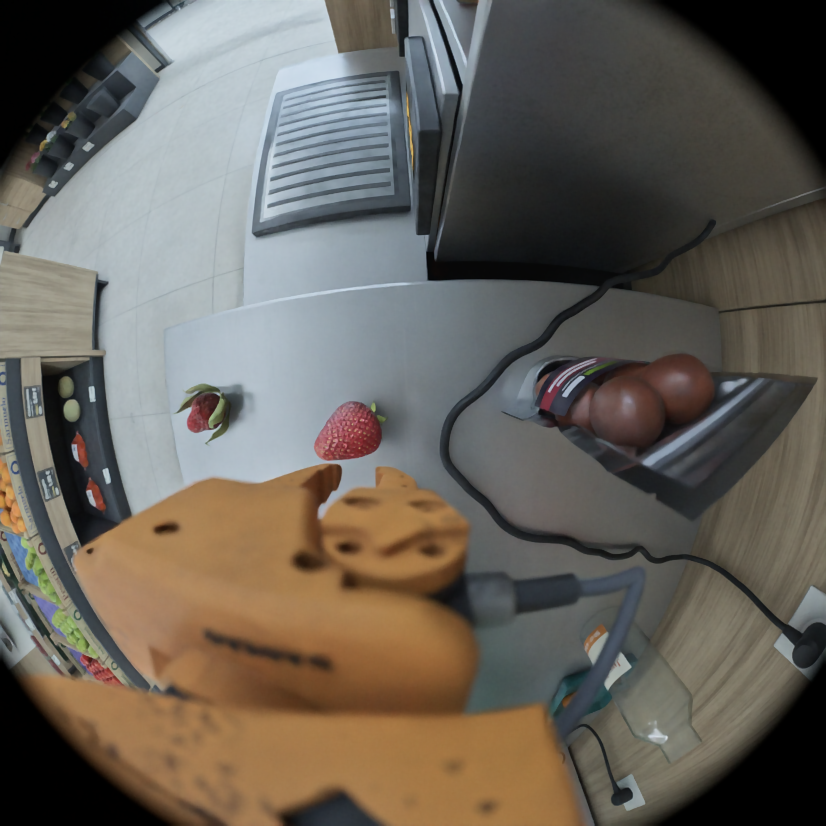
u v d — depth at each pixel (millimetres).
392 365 202
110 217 906
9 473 365
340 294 194
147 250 968
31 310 474
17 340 417
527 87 72
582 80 58
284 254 337
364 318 197
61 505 654
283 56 758
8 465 365
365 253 338
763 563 118
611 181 136
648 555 217
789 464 109
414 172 176
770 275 108
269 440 210
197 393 190
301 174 302
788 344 106
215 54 674
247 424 208
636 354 199
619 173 124
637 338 197
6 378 368
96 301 995
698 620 184
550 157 127
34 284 454
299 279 343
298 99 274
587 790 176
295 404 206
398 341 199
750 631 99
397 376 203
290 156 296
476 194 183
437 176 176
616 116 74
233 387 204
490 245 286
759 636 84
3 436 351
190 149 873
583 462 213
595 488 216
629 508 220
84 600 611
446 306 196
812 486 78
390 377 203
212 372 202
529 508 218
